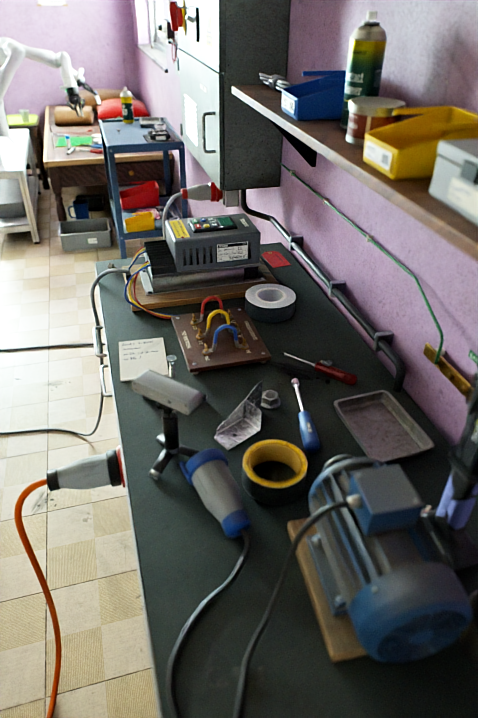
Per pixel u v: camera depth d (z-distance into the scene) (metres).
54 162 3.443
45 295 3.065
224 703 0.649
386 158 0.773
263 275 1.528
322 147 0.930
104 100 4.564
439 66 0.901
